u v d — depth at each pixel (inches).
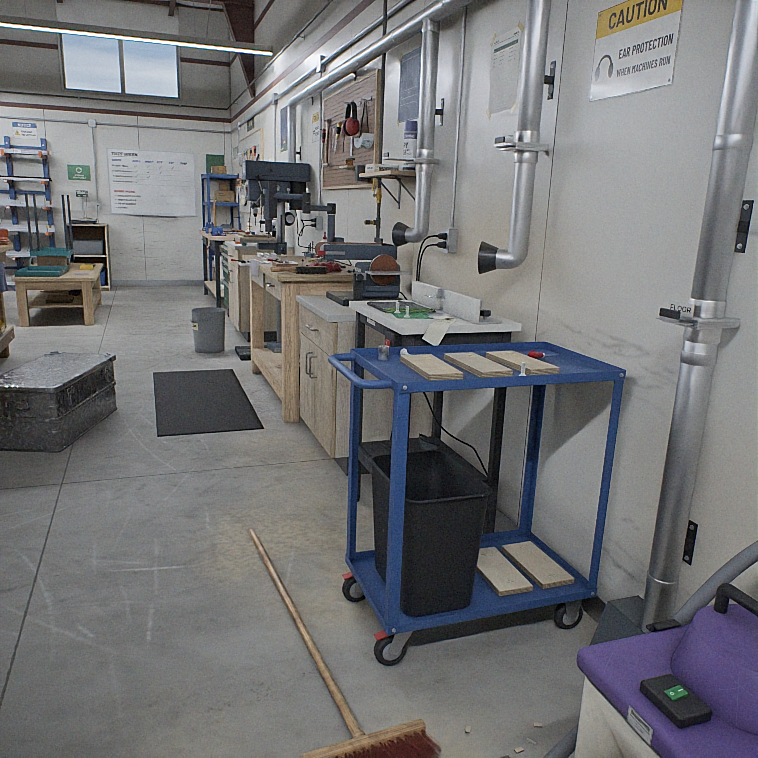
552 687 73.17
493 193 104.63
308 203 154.13
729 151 57.50
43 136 364.07
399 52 138.50
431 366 74.11
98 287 319.42
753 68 55.60
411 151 119.81
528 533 95.71
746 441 62.32
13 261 374.52
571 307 86.91
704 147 65.16
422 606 75.78
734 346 63.04
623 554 79.71
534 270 94.77
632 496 77.66
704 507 67.52
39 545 99.07
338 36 179.07
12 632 79.17
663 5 69.08
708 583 55.37
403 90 137.41
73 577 91.06
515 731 66.79
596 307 82.08
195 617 83.25
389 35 131.04
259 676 73.27
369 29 152.32
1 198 364.95
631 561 78.42
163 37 240.45
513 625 83.91
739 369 62.64
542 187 91.81
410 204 137.14
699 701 45.12
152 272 400.02
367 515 112.43
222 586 90.17
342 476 128.29
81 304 272.34
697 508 68.41
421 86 117.95
